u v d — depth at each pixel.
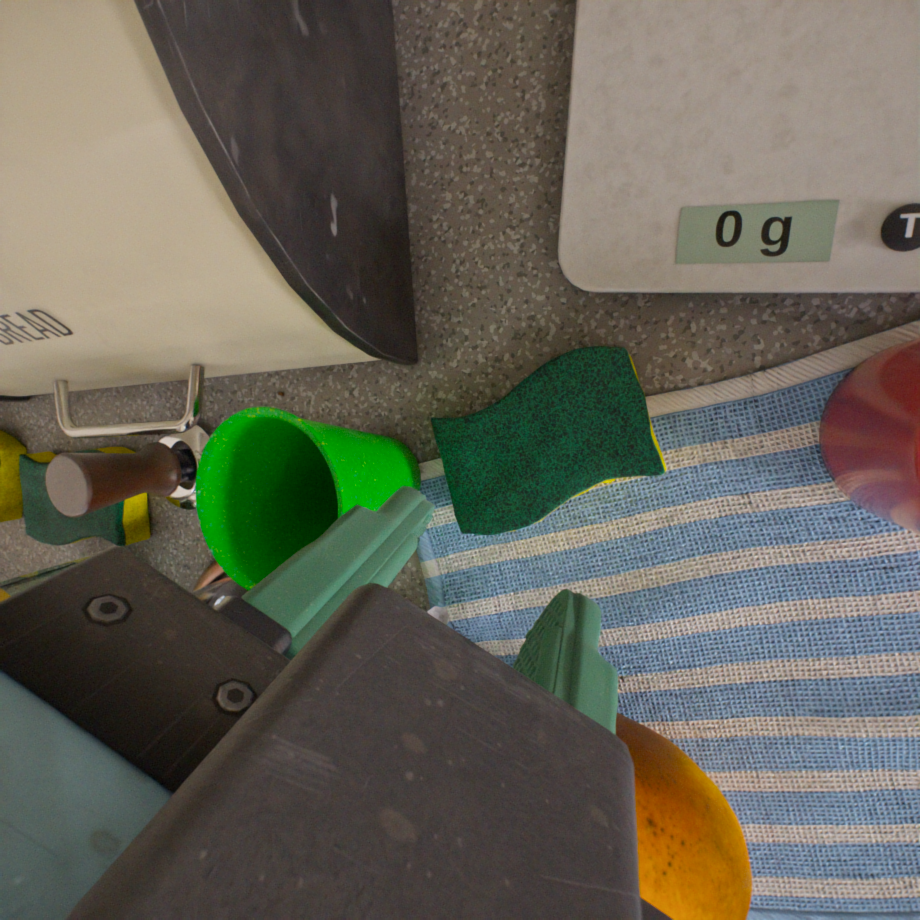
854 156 0.217
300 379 0.346
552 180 0.275
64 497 0.308
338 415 0.339
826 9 0.213
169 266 0.225
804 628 0.263
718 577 0.272
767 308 0.250
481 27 0.277
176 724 0.054
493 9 0.273
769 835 0.283
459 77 0.284
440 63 0.286
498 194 0.286
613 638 0.297
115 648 0.058
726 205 0.235
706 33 0.228
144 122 0.178
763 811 0.282
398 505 0.132
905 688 0.251
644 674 0.294
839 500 0.250
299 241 0.210
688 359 0.265
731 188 0.233
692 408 0.266
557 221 0.277
